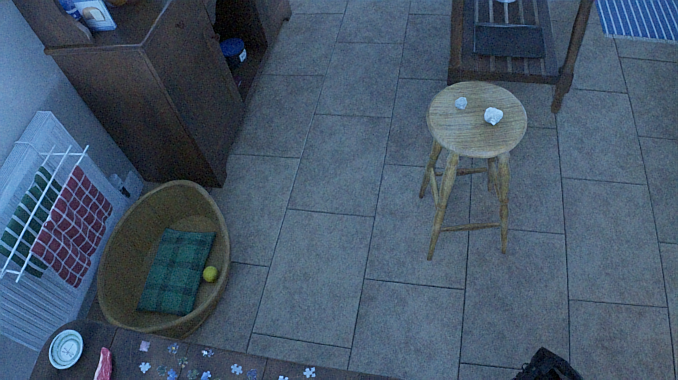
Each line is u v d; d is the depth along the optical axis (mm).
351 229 2005
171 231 2052
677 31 2416
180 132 1894
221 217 1950
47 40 1550
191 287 1881
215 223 2097
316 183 2162
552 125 2165
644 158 1995
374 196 2081
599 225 1852
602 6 2601
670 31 2421
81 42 1535
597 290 1706
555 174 2015
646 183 1924
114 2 1548
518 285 1768
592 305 1678
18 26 1472
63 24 1471
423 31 2655
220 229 2058
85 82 1720
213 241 2011
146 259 2041
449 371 1631
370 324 1768
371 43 2652
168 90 1701
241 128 2419
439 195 1587
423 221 1980
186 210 2106
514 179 2031
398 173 2131
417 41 2613
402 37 2648
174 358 1006
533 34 2186
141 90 1706
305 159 2247
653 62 2311
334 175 2173
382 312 1788
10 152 1510
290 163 2247
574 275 1754
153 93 1710
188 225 2110
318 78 2547
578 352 1594
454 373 1625
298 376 952
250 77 2464
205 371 981
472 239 1903
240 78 2462
